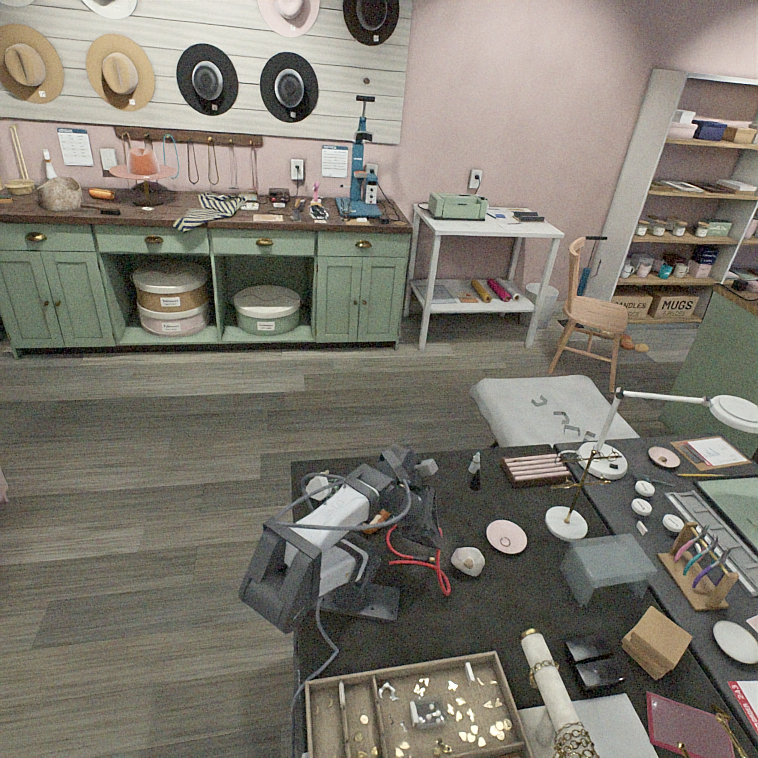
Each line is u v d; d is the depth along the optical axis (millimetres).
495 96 3461
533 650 856
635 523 1292
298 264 3780
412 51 3224
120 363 3227
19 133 3038
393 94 3310
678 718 897
